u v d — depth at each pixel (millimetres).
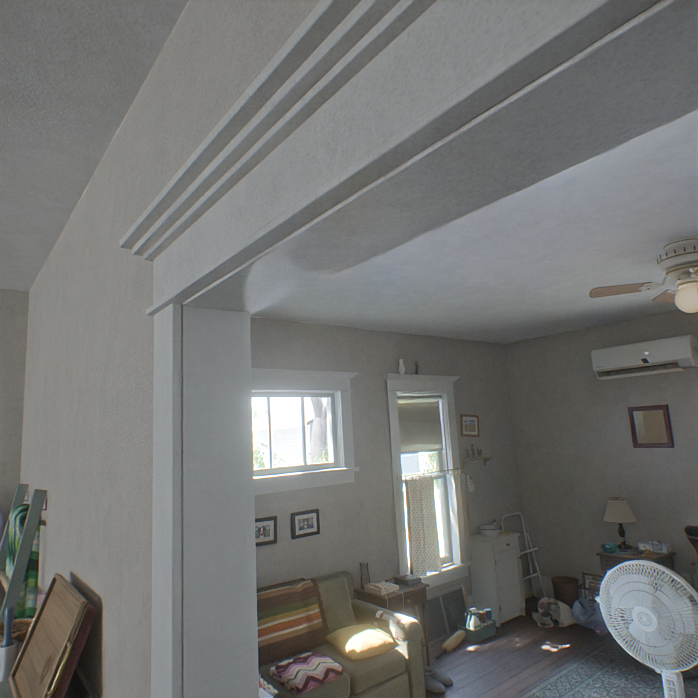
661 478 4813
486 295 3899
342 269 909
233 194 852
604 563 4609
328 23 568
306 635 3577
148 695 1091
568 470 5528
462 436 5467
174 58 1209
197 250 964
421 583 4330
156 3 1156
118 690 1260
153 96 1326
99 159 1769
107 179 1684
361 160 565
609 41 390
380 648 3374
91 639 1494
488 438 5766
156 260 1155
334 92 634
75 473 1803
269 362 4170
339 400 4550
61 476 2004
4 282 2992
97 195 1791
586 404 5416
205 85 1042
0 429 2981
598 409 5314
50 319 2458
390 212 672
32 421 2737
